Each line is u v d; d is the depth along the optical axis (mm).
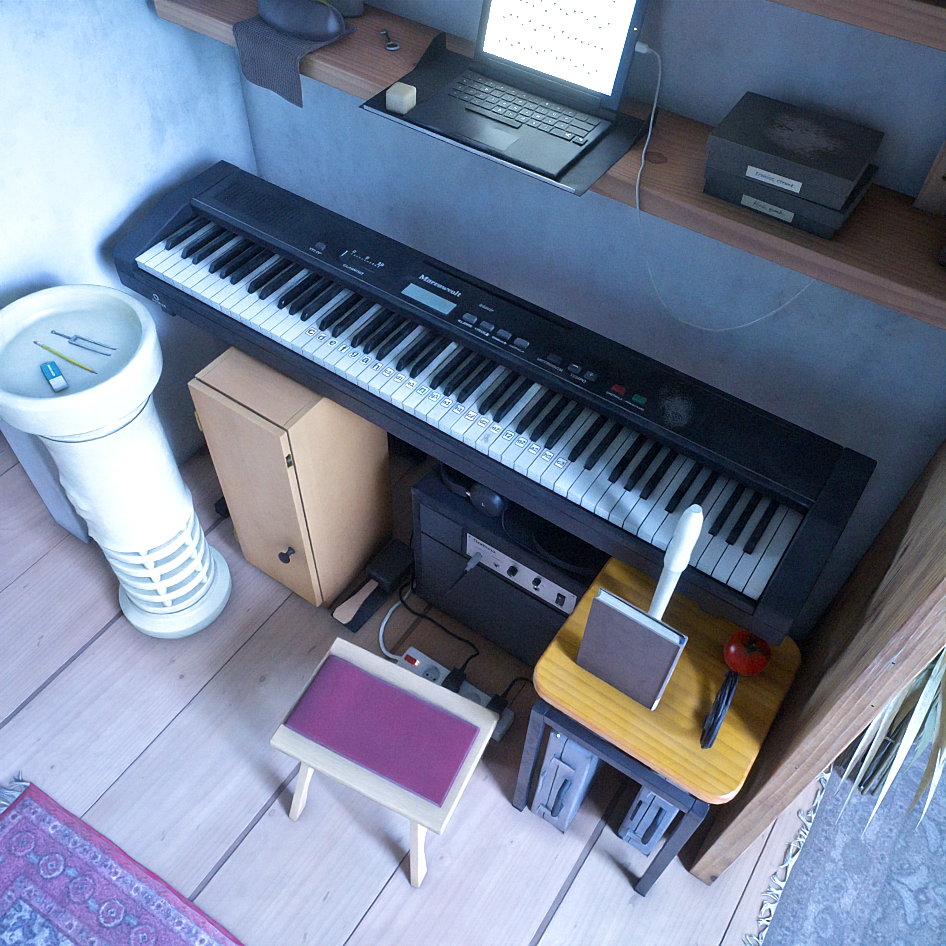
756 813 1337
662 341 1603
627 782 1756
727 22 1170
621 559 1304
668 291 1521
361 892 1616
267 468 1583
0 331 1414
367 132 1689
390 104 1261
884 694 975
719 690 1257
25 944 1545
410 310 1476
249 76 1456
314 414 1527
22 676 1863
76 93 1505
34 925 1564
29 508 2132
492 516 1635
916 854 1676
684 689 1285
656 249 1477
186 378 2091
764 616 1195
